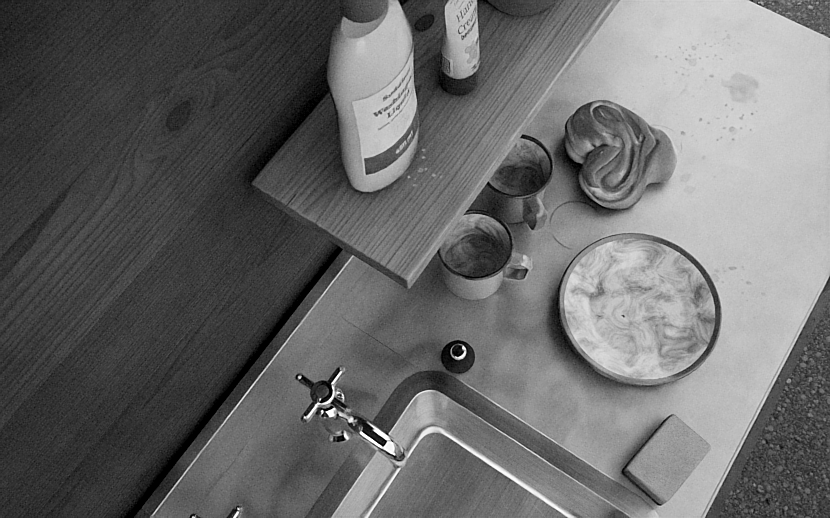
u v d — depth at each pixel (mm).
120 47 468
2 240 462
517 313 1020
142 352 675
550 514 1061
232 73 583
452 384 982
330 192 661
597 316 1008
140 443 764
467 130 682
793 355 1920
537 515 1061
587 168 1054
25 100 431
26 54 418
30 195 463
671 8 1209
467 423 1017
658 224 1066
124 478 770
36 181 462
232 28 560
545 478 1002
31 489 636
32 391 563
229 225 694
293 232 820
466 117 688
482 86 700
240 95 602
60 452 645
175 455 860
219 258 705
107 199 536
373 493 1051
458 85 683
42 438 618
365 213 653
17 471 611
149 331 669
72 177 484
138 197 561
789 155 1104
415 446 1100
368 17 495
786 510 1780
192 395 804
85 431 660
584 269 1022
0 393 537
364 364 997
